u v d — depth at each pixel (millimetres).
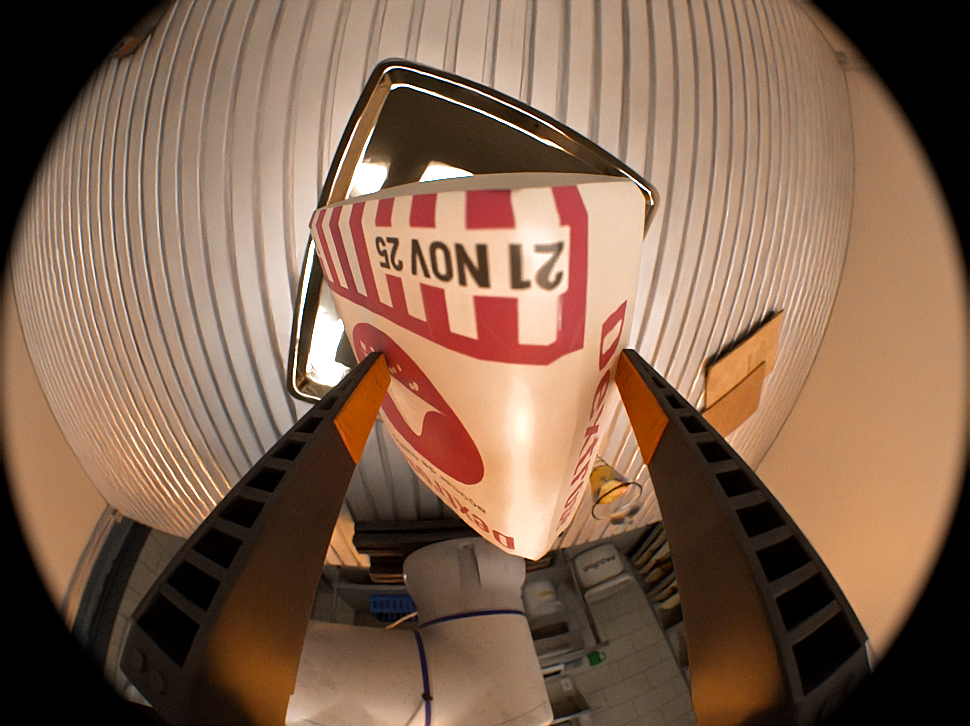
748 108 193
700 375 385
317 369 281
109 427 241
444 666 228
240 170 173
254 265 219
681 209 260
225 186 177
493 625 290
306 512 54
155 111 98
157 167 135
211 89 121
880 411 266
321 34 125
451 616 300
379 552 393
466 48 161
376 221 65
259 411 291
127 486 304
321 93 159
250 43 105
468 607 309
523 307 54
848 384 365
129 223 147
